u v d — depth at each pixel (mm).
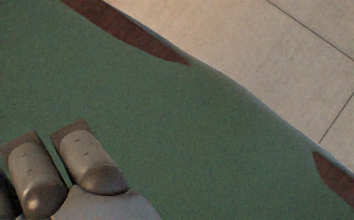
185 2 1487
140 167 630
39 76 652
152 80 652
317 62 1454
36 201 240
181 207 621
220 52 1457
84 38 662
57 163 630
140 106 645
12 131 637
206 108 643
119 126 640
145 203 250
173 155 633
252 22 1477
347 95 1436
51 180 251
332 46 1464
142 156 633
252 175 626
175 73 654
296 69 1449
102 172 247
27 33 663
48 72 653
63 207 239
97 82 651
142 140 637
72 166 263
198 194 624
